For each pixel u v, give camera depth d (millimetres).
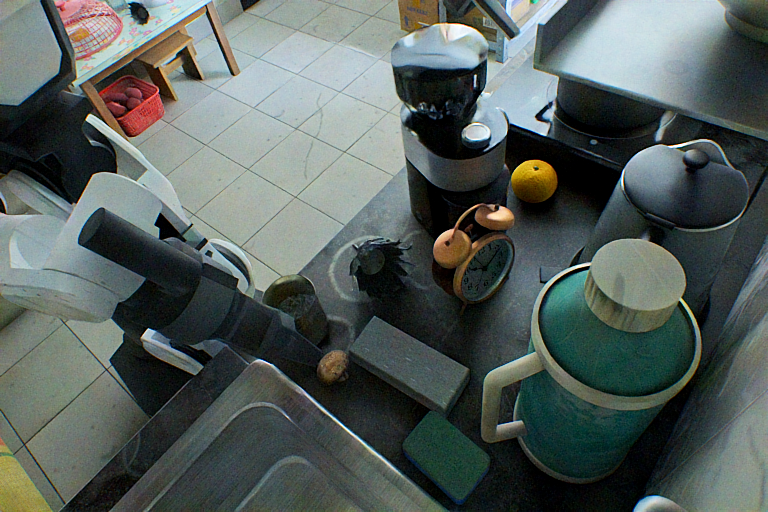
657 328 367
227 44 2537
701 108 231
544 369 427
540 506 563
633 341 367
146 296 465
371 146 2179
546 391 444
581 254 691
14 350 1799
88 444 1547
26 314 1890
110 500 634
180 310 475
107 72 2156
